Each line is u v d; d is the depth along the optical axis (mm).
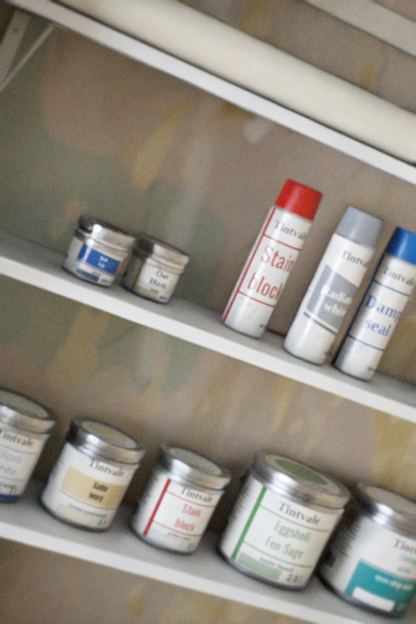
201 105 2119
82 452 2024
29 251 1973
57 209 2086
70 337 2149
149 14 1793
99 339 2166
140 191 2123
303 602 2160
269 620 2418
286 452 2338
